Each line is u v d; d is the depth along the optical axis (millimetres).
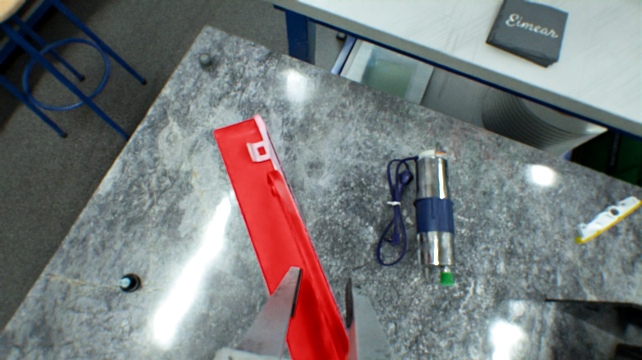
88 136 1392
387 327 492
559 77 510
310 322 206
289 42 687
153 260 517
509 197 554
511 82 518
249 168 237
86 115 1421
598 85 507
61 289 502
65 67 1368
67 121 1412
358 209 544
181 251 521
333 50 1535
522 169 569
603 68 516
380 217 541
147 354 477
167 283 507
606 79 510
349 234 532
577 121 889
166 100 600
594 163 1130
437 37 530
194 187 552
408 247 527
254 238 221
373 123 591
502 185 560
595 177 566
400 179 545
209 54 602
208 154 570
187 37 1547
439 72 1153
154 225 533
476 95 1127
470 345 486
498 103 1000
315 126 588
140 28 1559
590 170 570
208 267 514
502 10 530
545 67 514
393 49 593
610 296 509
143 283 506
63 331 485
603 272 519
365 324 159
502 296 507
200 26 1566
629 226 541
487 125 1071
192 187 552
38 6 1362
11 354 475
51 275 508
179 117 590
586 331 493
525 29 518
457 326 493
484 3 551
